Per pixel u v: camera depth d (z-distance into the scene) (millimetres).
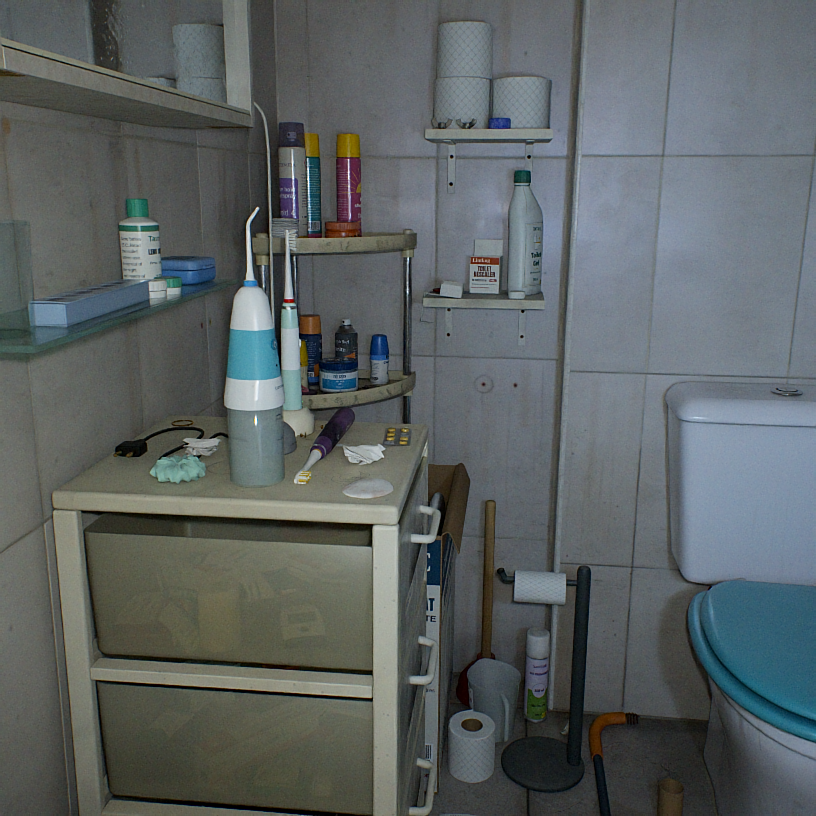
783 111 1628
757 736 1281
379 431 1190
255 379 936
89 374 1061
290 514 924
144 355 1217
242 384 938
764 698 1245
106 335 1101
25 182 911
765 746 1272
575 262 1735
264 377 939
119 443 1149
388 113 1822
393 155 1841
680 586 1872
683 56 1624
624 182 1688
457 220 1858
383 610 938
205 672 988
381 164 1848
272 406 947
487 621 1974
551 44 1756
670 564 1863
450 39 1672
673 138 1660
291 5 1793
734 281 1709
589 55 1641
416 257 1887
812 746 1208
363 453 1029
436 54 1784
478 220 1853
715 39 1612
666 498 1830
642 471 1822
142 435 1162
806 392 1647
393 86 1808
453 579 1969
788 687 1243
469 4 1755
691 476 1617
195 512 936
